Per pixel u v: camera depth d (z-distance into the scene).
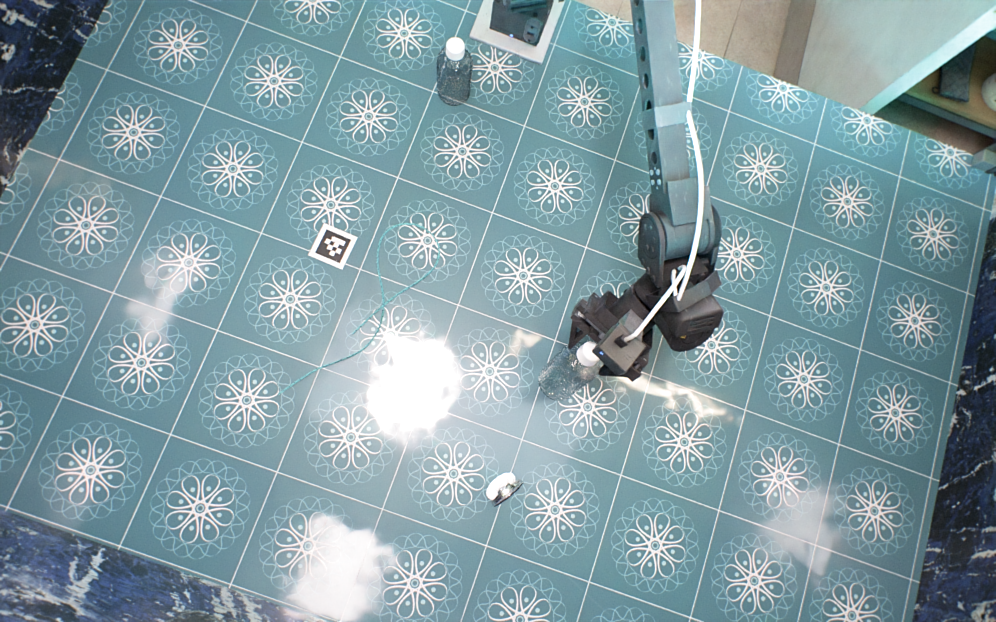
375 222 1.017
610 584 0.952
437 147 1.050
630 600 0.950
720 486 0.994
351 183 1.025
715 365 1.028
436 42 1.084
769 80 1.132
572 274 1.033
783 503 0.998
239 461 0.933
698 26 0.590
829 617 0.973
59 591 0.713
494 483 0.961
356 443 0.954
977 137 2.068
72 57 1.010
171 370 0.947
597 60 1.107
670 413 1.007
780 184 1.097
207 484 0.924
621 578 0.955
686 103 0.612
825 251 1.083
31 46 0.927
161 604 0.772
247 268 0.985
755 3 2.079
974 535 0.930
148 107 1.016
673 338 0.673
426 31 1.086
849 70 1.517
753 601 0.967
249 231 0.996
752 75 1.131
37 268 0.955
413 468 0.955
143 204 0.988
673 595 0.957
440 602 0.925
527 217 1.043
